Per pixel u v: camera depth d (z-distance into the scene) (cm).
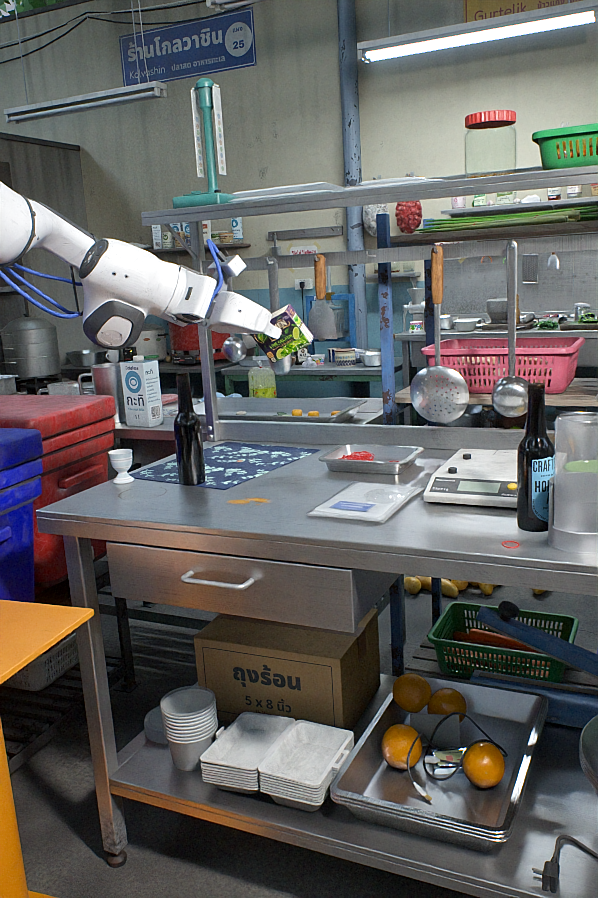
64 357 602.4
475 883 131.2
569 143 146.2
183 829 179.2
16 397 232.0
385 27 492.1
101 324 123.9
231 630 181.6
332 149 523.7
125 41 570.0
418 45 405.9
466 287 506.6
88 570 155.0
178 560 138.9
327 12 505.1
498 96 473.6
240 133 548.7
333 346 555.0
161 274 122.3
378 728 163.7
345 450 175.9
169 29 553.4
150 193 589.7
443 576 117.9
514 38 462.9
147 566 142.2
